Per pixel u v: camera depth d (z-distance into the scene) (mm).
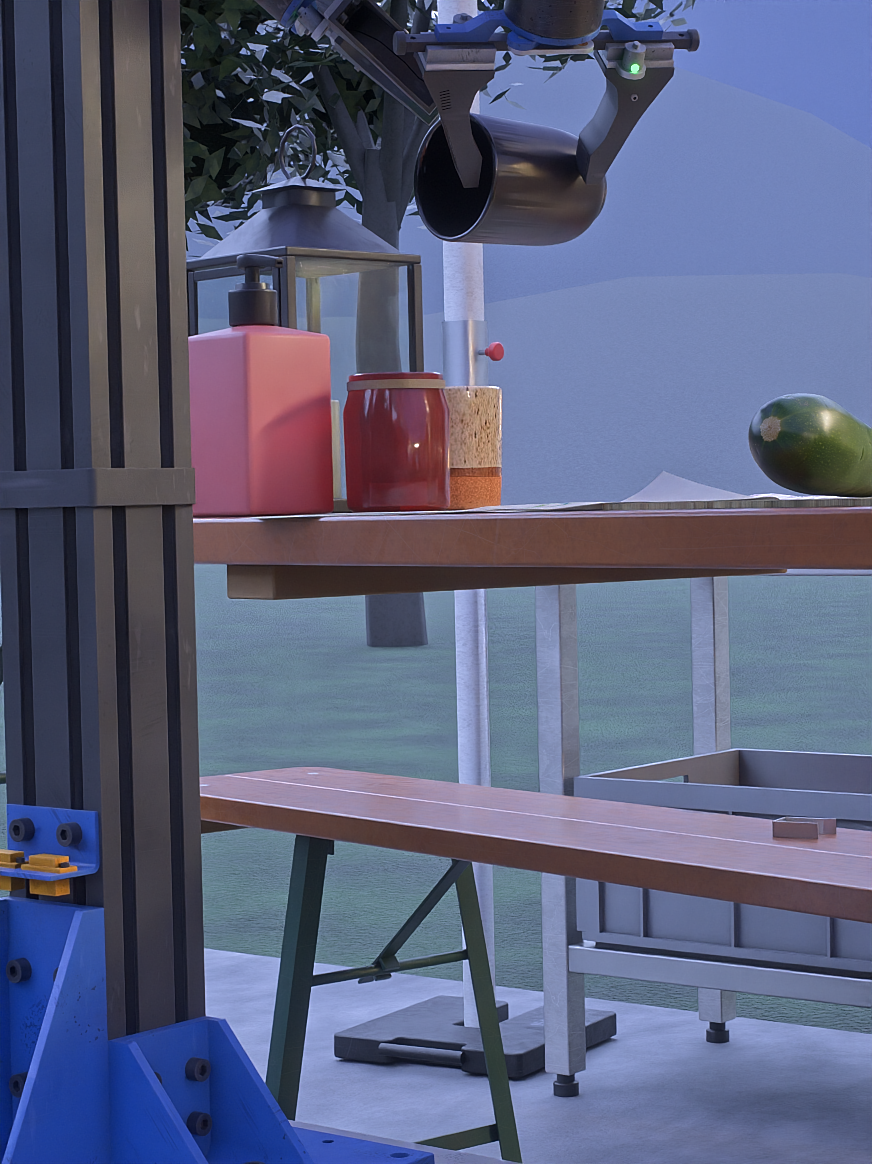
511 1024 3472
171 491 1076
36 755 1071
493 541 1298
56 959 1059
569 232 1493
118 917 1055
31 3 1055
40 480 1060
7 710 1082
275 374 1688
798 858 2074
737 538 1164
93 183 1043
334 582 1514
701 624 3480
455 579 1577
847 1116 3069
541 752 3197
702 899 3060
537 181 1453
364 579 1529
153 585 1071
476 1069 3321
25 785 1078
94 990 1044
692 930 3071
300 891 2521
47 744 1066
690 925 3072
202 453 1710
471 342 3428
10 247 1071
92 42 1042
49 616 1062
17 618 1075
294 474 1700
